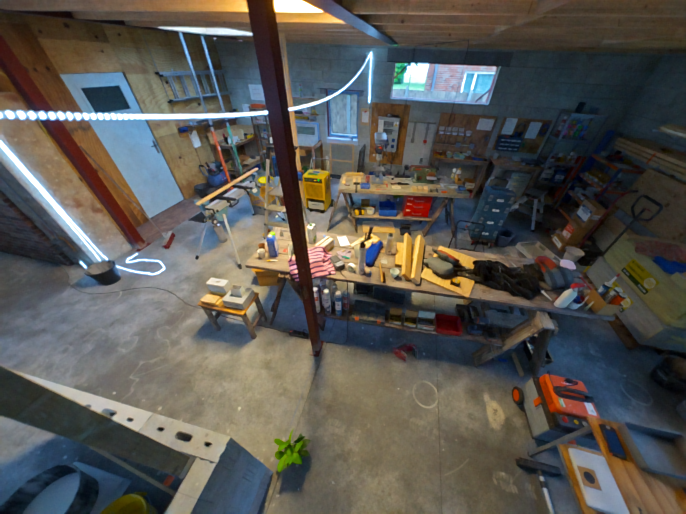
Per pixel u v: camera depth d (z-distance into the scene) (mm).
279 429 2002
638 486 1200
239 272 3436
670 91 3687
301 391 2235
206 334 2660
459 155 5124
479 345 2658
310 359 2475
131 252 3705
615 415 2160
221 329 2714
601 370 2480
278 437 1959
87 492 1520
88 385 2219
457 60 4464
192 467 1047
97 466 1789
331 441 1950
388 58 4662
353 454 1890
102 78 3453
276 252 2297
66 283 3175
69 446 1874
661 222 3354
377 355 2531
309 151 5840
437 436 1998
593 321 2959
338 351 2552
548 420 1805
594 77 4215
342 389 2260
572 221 3922
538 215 4597
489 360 2526
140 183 4177
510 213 5066
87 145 3388
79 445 1881
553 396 1833
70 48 3072
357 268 2244
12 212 2862
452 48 4375
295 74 5169
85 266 3270
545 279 2066
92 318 2773
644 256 2713
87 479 1554
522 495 1738
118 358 2422
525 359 2547
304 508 1655
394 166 5950
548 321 1892
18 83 2374
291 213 1447
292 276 2262
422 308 3034
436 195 3749
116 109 3686
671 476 1222
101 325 2706
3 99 2367
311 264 2155
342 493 1718
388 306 3042
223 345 2565
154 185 4416
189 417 2048
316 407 2136
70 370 2317
